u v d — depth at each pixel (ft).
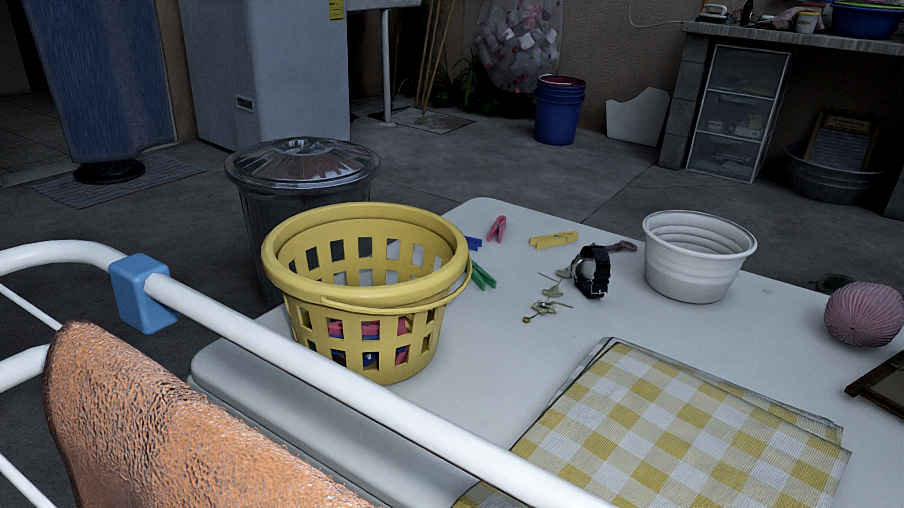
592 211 9.333
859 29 9.018
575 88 11.747
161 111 2.932
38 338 5.836
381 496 1.493
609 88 13.024
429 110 14.409
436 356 1.951
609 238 2.814
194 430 0.812
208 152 10.929
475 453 0.817
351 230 2.064
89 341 0.952
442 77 15.309
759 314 2.277
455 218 2.933
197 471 0.798
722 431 1.590
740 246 2.368
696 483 1.433
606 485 1.415
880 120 10.464
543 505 0.765
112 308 6.351
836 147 10.607
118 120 2.623
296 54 10.014
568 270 2.500
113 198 8.870
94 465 0.946
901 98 10.282
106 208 8.571
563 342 2.054
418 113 14.114
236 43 9.607
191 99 11.269
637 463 1.480
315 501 0.710
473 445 0.825
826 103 10.912
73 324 0.986
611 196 9.941
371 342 1.679
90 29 2.444
